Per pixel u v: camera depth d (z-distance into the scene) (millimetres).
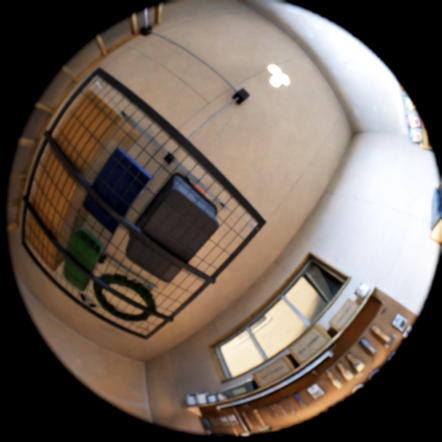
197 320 1593
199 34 646
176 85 846
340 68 823
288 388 458
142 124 872
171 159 952
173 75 799
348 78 874
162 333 1491
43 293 646
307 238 1510
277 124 1230
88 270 458
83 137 331
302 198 1582
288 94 1164
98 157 424
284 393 429
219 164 1171
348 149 1666
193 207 576
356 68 584
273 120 1205
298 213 1619
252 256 1549
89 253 458
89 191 382
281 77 968
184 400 690
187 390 845
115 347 1312
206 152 1109
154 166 1006
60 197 345
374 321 409
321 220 1492
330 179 1708
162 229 557
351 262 922
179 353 1482
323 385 302
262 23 667
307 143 1410
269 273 1606
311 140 1420
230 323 1449
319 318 835
